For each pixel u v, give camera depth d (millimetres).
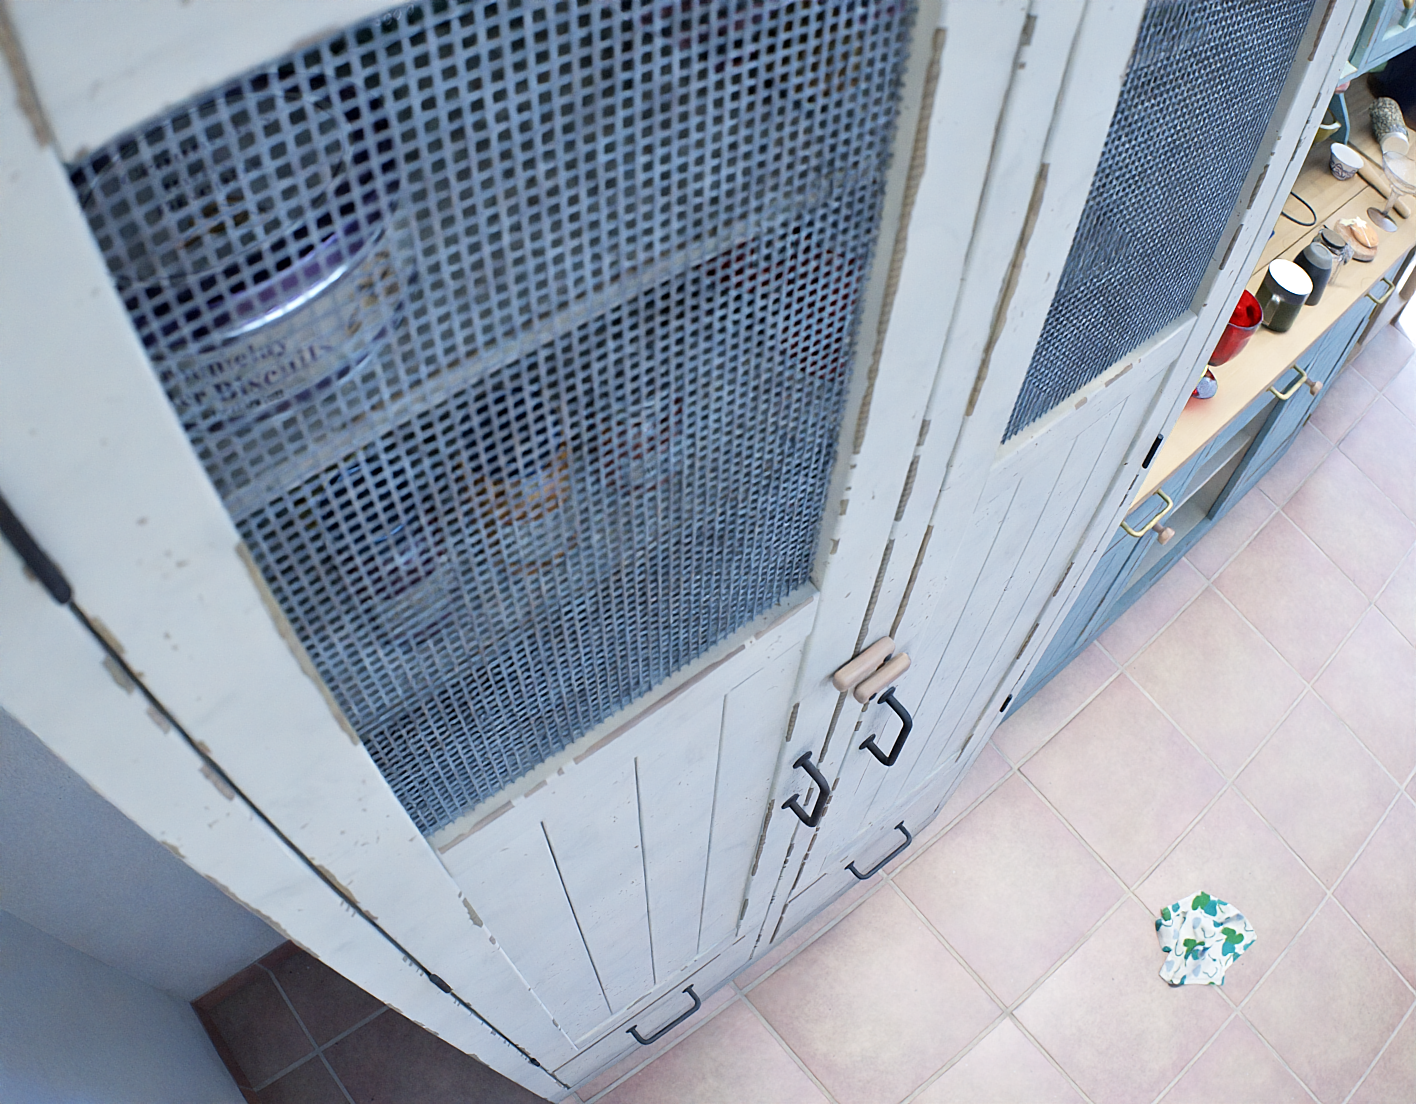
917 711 1183
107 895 1315
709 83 318
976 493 745
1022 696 2106
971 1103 1758
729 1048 1819
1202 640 2294
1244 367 1557
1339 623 2323
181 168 221
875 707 1001
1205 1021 1824
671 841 897
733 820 984
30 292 202
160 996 1590
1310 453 2610
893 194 425
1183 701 2211
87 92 180
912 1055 1812
